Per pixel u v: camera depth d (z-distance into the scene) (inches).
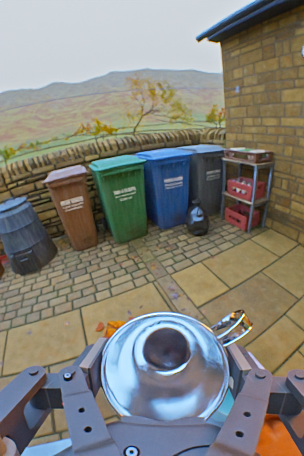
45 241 86.10
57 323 54.52
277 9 36.93
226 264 71.01
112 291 66.31
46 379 2.73
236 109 83.16
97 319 55.46
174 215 99.49
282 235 81.82
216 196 105.98
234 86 77.49
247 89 71.79
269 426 7.48
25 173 87.85
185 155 82.64
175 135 113.79
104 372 3.62
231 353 3.47
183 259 78.12
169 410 3.66
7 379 36.21
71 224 84.32
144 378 4.98
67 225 83.76
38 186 93.59
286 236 80.33
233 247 80.00
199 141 122.02
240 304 53.24
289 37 42.27
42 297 65.71
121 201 83.50
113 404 3.25
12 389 2.11
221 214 103.35
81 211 83.35
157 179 85.86
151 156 82.39
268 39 49.64
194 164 93.91
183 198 96.61
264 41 51.61
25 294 67.45
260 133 76.28
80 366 3.15
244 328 3.54
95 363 3.40
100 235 105.34
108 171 74.71
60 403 2.54
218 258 75.04
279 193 77.85
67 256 90.10
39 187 94.04
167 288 64.71
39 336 49.90
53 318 56.42
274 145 71.74
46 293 67.94
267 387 2.20
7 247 75.24
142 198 87.27
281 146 68.60
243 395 1.99
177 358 5.43
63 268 81.82
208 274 67.71
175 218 100.70
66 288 69.47
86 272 77.88
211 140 110.71
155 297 61.50
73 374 2.81
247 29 54.61
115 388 3.74
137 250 88.14
